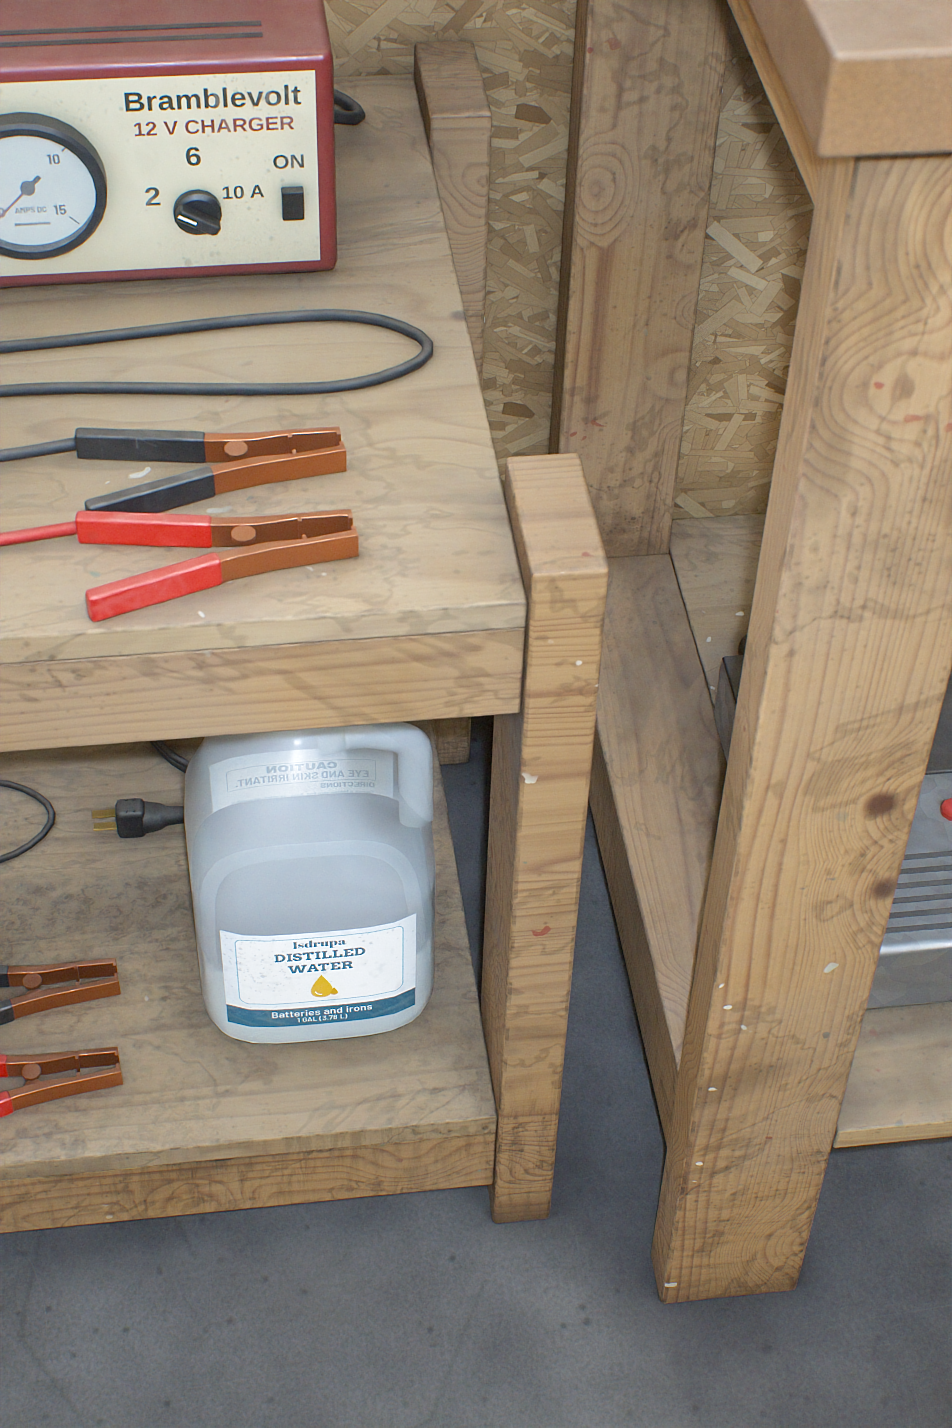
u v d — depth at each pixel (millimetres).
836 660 1008
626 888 1448
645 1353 1387
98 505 1073
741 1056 1224
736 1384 1374
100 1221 1389
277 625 1046
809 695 1022
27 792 1535
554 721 1114
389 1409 1356
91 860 1498
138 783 1549
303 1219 1447
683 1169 1301
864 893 1134
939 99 747
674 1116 1314
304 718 1095
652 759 1497
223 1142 1346
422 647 1071
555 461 1099
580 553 1052
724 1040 1211
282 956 1326
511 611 1060
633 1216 1456
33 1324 1388
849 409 904
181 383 1157
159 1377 1366
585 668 1090
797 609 982
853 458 923
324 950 1327
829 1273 1430
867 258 851
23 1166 1334
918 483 938
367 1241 1437
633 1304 1411
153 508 1089
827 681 1017
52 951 1443
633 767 1491
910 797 1084
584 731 1122
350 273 1242
